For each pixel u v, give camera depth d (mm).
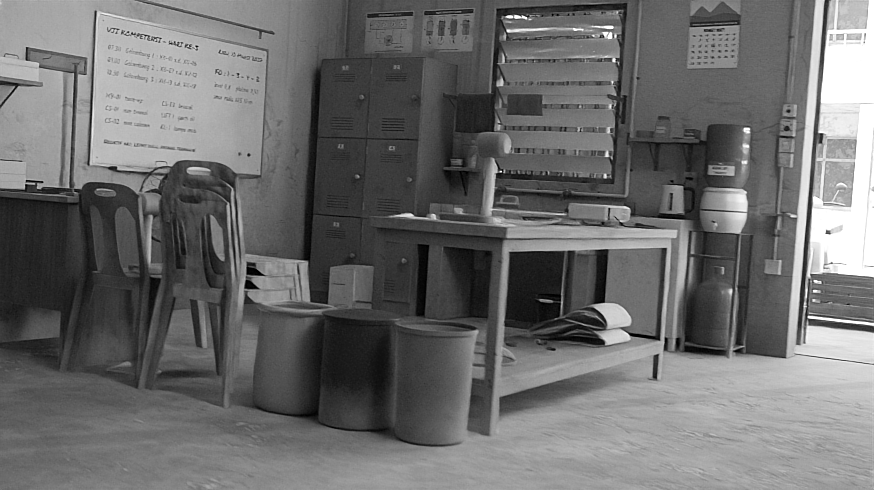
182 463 3157
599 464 3468
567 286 5524
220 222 3987
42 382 4224
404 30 7797
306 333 3884
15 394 3969
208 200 3988
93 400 3951
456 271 7326
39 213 4598
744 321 6424
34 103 5779
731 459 3657
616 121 6944
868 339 7661
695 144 6586
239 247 4060
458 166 7439
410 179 7213
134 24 6303
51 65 5833
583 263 6582
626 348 4869
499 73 7447
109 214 4316
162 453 3257
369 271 7309
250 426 3692
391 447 3519
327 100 7625
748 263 6406
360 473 3172
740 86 6473
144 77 6402
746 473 3473
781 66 6340
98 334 4680
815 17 6247
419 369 3546
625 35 6871
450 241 3851
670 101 6713
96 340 4673
